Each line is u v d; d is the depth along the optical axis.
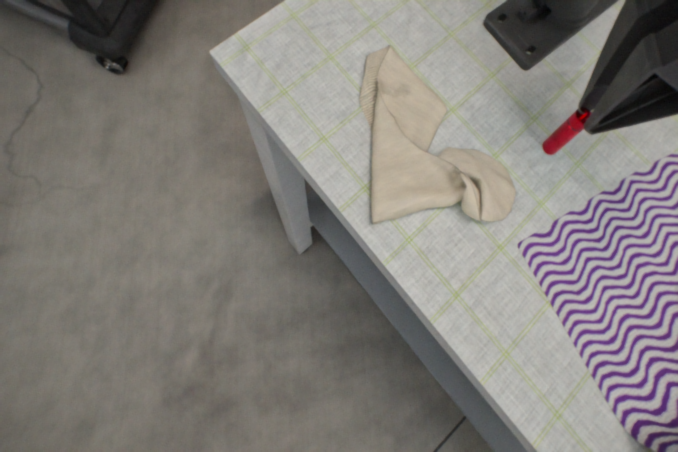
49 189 1.111
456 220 0.372
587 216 0.383
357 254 0.892
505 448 0.804
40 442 0.949
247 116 0.497
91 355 1.001
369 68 0.398
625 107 0.312
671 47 0.248
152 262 1.079
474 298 0.352
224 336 1.042
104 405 0.973
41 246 1.066
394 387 1.042
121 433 0.959
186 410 0.985
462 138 0.397
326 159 0.378
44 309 1.024
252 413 0.996
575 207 0.386
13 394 0.972
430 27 0.432
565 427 0.328
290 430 0.993
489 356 0.339
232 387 1.009
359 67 0.410
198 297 1.064
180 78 1.244
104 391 0.981
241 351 1.035
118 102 1.203
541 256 0.368
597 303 0.359
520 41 0.425
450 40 0.430
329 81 0.403
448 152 0.369
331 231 0.902
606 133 0.414
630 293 0.365
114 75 1.228
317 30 0.419
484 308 0.351
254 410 0.998
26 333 1.007
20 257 1.055
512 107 0.412
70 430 0.956
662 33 0.255
